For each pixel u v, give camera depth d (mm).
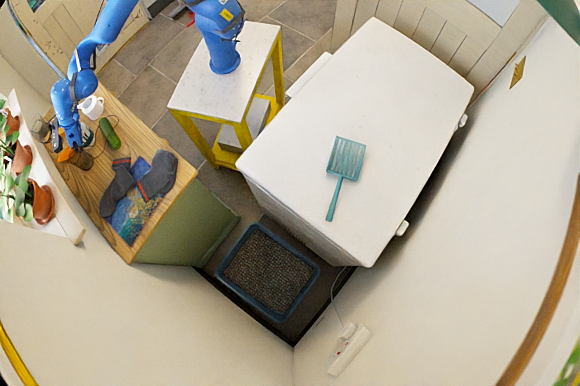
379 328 690
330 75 1043
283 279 1694
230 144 1619
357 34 1093
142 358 479
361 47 1077
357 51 1072
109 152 945
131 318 594
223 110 1078
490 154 718
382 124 1002
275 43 1198
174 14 2045
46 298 357
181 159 938
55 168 926
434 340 422
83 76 609
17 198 466
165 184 901
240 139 1235
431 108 1021
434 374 344
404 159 975
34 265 392
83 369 298
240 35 1161
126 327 539
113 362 388
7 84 828
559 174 326
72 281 494
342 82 1037
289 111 1008
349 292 1309
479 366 267
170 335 677
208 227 1421
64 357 280
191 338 758
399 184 956
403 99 1026
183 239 1225
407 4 1120
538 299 243
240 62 1127
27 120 924
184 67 2025
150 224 890
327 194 947
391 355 520
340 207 938
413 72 1056
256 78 1109
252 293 1671
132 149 946
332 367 671
